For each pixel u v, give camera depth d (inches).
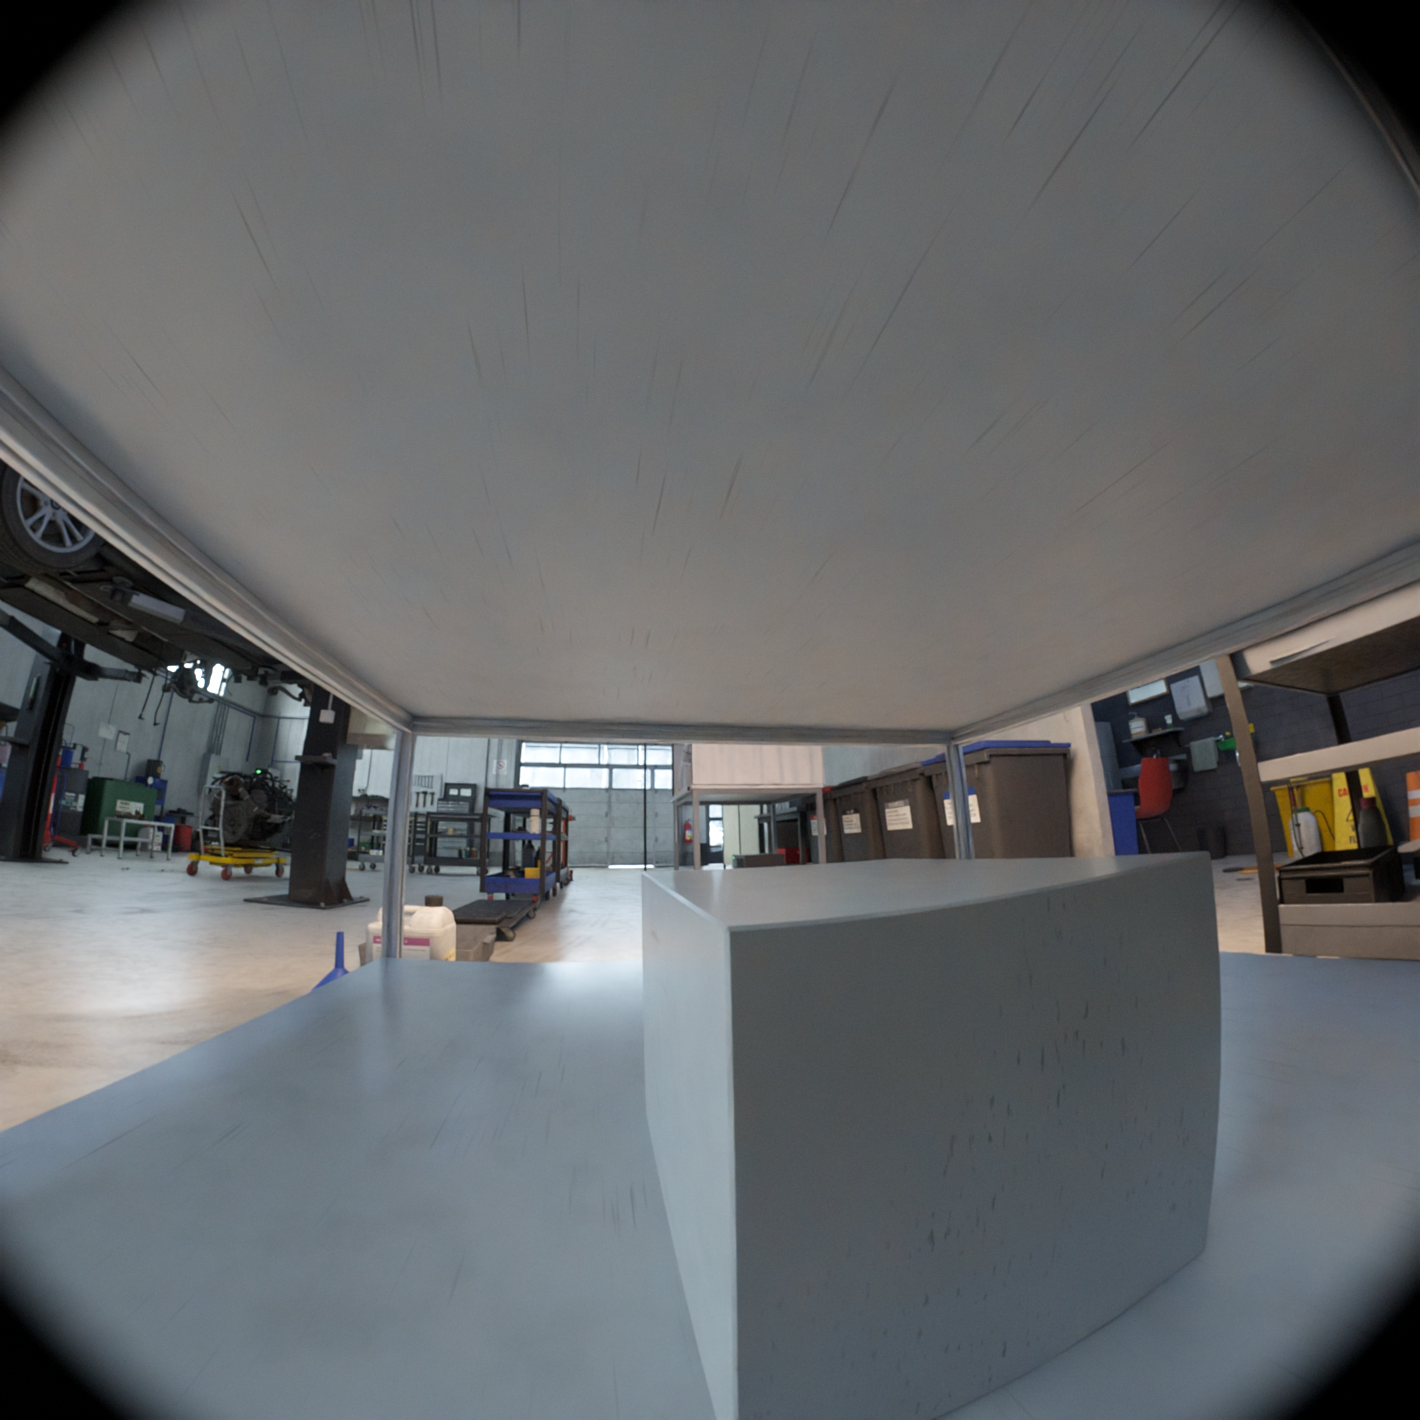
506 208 6.62
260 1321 4.49
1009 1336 4.44
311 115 4.29
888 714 43.33
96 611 84.74
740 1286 4.29
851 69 4.59
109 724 197.18
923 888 8.18
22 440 6.81
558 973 34.38
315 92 3.99
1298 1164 6.17
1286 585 18.15
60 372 6.61
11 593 68.96
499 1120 13.94
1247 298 6.56
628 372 10.59
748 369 10.59
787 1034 5.33
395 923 35.82
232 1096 11.74
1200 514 14.20
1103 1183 5.43
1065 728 96.88
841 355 10.12
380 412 10.81
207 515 13.20
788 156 6.01
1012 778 87.78
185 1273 4.77
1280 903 28.13
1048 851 85.90
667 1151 9.75
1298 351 7.23
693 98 5.12
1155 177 5.05
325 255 6.68
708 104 5.22
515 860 366.69
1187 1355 3.40
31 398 6.73
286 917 86.72
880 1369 4.09
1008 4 3.28
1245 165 4.20
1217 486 12.62
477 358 9.76
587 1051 20.51
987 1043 5.75
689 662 29.85
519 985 30.70
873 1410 3.84
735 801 183.83
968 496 14.88
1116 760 167.88
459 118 5.00
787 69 4.67
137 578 78.09
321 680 26.68
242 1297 4.83
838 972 5.65
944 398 11.11
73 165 3.18
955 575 19.91
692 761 138.97
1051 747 90.67
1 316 4.67
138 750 219.62
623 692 35.38
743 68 4.68
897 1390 3.99
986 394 10.82
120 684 204.81
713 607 22.90
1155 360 8.83
